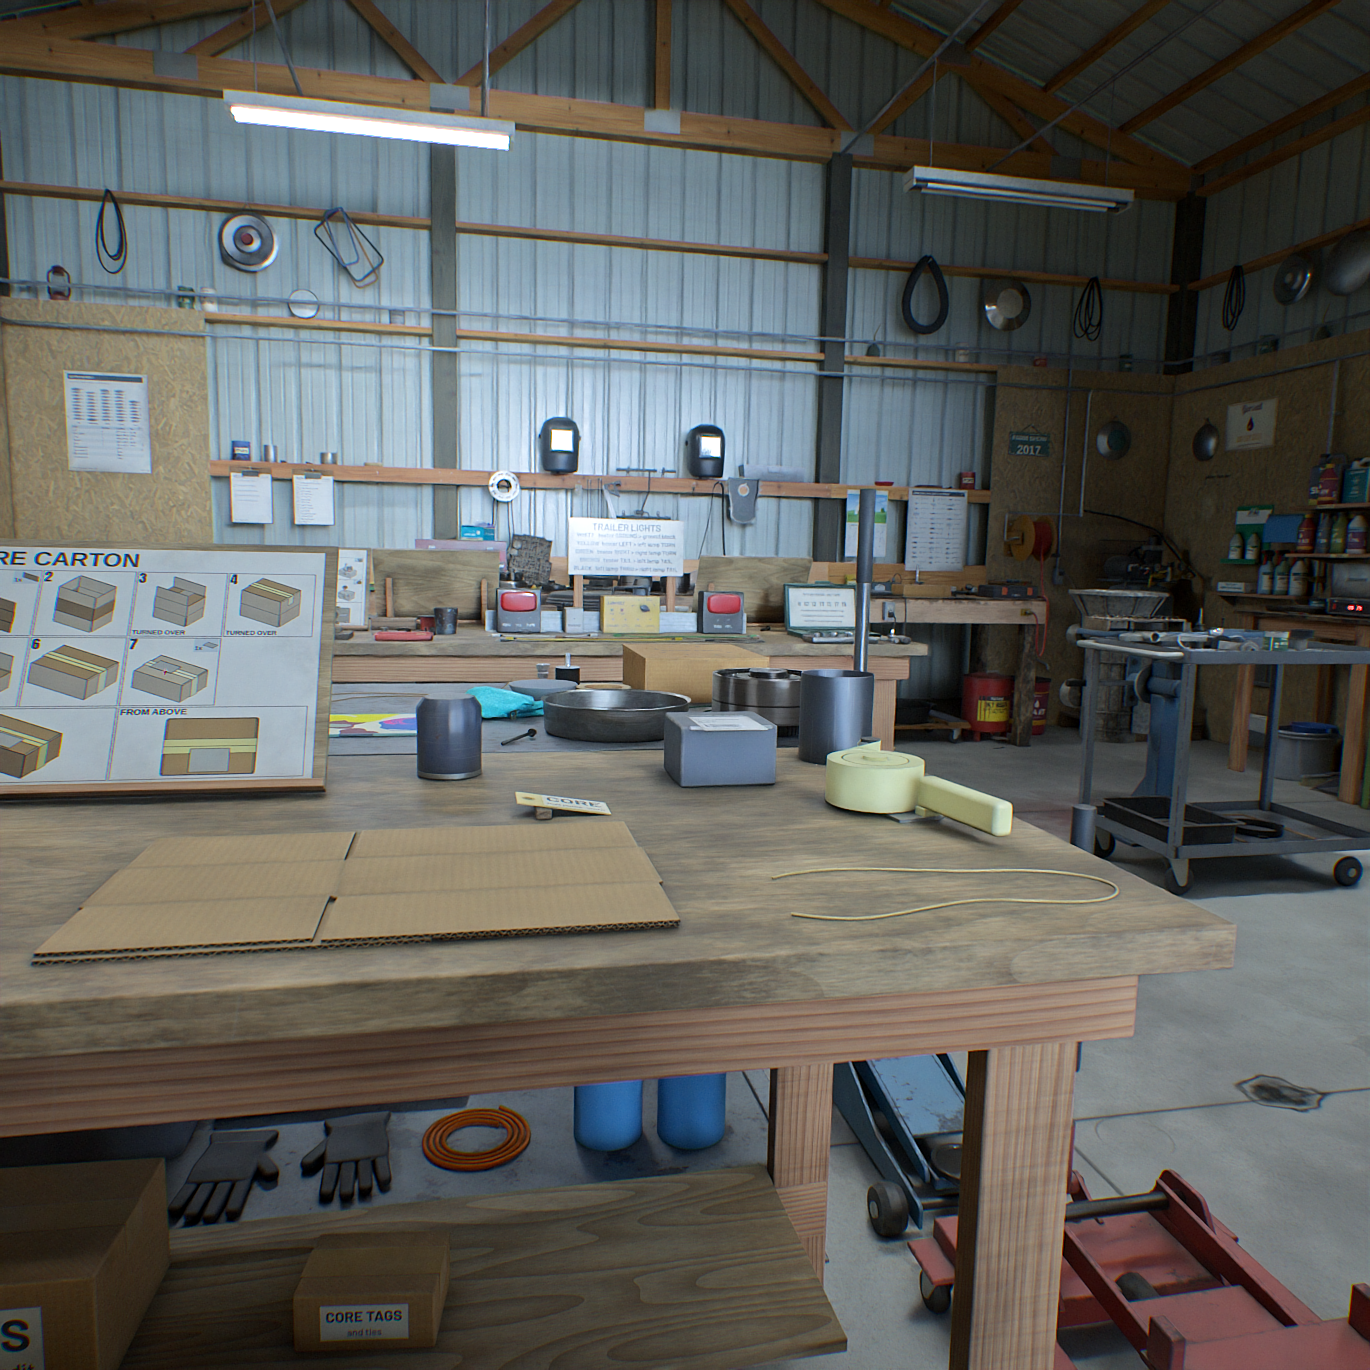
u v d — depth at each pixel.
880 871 0.908
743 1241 1.373
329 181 5.871
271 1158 1.633
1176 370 7.053
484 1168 1.619
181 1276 1.284
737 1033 0.792
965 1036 0.835
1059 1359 1.301
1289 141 6.204
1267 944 3.092
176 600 1.201
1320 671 5.784
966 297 6.768
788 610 3.694
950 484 6.918
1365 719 4.907
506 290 6.152
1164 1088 2.226
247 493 5.857
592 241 6.161
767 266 6.463
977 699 6.420
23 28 5.387
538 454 6.314
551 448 6.046
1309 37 5.526
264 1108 0.722
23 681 1.128
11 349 5.521
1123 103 6.594
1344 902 3.498
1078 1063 1.584
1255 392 6.300
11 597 1.165
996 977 0.754
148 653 1.168
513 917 0.753
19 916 0.753
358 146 5.878
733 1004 0.712
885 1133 2.028
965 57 6.470
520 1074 0.758
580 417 6.339
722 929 0.758
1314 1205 1.829
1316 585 5.785
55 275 5.640
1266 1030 2.517
